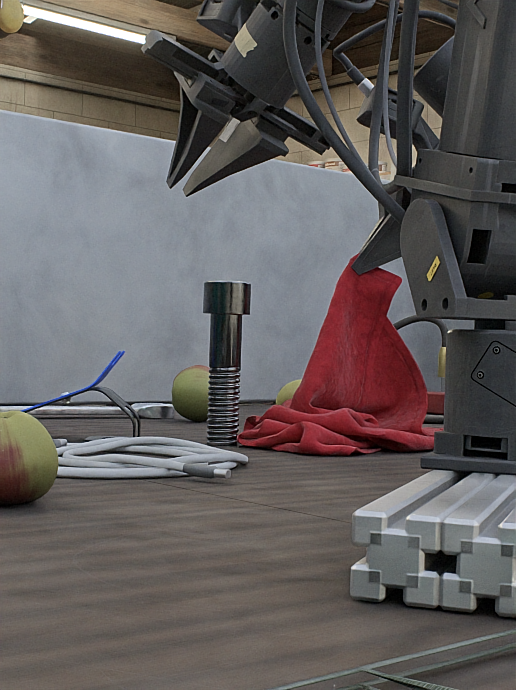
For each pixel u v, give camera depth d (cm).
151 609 34.0
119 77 773.3
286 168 153.4
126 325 136.4
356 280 92.4
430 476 46.1
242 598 35.9
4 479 51.8
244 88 77.2
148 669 27.8
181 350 142.1
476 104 49.5
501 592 34.1
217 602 35.2
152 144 138.3
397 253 91.6
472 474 47.4
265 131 79.4
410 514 35.3
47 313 129.0
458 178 49.8
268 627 32.3
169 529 48.7
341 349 90.7
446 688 24.3
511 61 48.2
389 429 87.6
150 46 72.7
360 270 92.1
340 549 45.2
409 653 30.0
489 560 34.2
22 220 126.6
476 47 49.6
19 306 126.6
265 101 76.0
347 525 51.4
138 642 30.2
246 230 148.8
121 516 51.8
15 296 126.2
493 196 48.8
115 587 36.9
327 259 159.1
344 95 707.0
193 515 52.8
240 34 75.7
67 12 587.1
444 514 35.9
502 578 34.1
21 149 126.3
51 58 737.2
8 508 53.1
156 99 794.6
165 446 81.7
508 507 41.2
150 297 138.7
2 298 125.1
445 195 50.9
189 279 142.7
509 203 50.2
